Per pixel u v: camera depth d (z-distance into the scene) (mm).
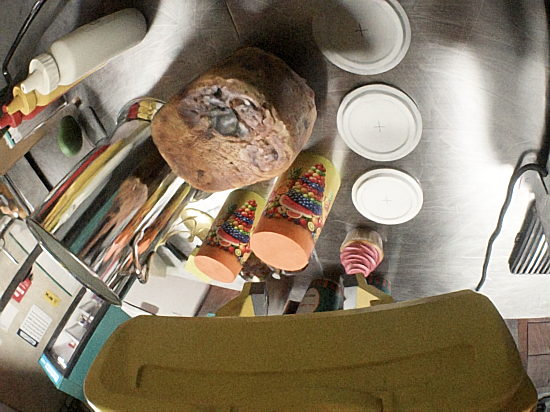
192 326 135
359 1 200
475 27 173
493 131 235
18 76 451
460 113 242
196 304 2144
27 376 1924
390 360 99
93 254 272
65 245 250
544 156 215
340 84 278
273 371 104
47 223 253
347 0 203
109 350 112
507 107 209
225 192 476
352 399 75
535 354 968
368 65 241
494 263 356
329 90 288
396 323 117
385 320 121
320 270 540
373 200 362
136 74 357
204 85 223
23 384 1843
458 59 204
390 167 324
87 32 221
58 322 2443
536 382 847
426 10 186
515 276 353
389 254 436
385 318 122
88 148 542
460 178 294
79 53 218
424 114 262
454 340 97
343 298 173
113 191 307
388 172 325
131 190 322
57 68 207
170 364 110
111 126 461
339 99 292
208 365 109
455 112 244
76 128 479
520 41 154
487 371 75
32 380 1968
